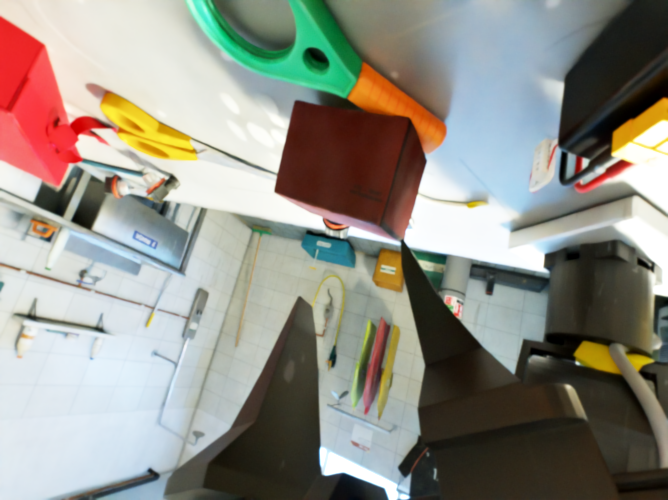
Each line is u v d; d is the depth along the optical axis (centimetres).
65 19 20.7
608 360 19.9
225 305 388.6
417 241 35.1
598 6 11.2
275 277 383.5
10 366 206.4
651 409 15.9
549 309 23.5
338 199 17.0
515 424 5.4
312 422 14.2
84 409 253.4
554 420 5.3
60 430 239.6
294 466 12.8
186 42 19.1
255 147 27.8
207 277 354.1
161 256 239.1
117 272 261.0
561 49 12.9
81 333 229.5
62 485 246.9
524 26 12.5
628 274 20.3
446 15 13.1
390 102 16.6
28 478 225.2
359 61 16.0
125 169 44.4
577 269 22.0
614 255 20.3
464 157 20.5
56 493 243.8
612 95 10.4
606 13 11.3
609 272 20.7
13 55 22.8
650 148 10.1
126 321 274.6
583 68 12.3
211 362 379.1
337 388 322.3
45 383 226.0
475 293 305.2
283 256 388.2
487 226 27.4
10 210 193.8
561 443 5.4
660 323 226.7
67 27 21.4
